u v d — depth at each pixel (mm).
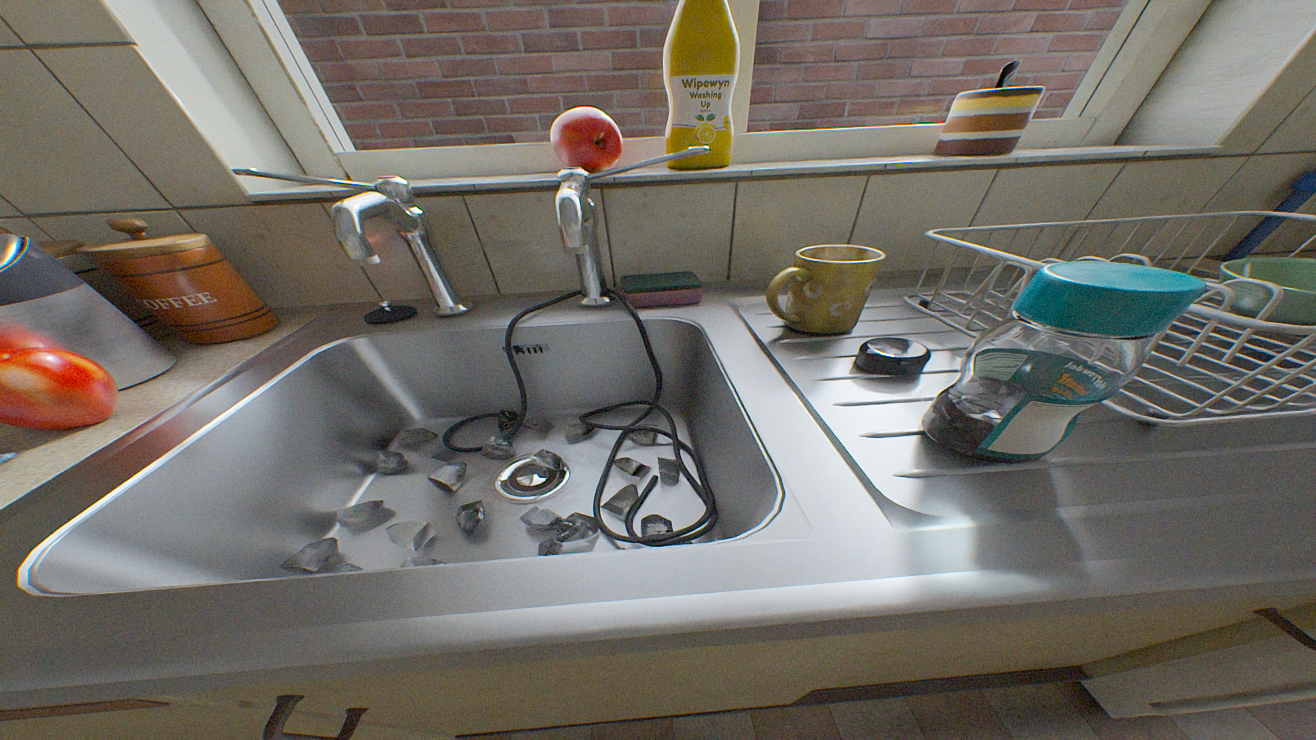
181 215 459
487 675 356
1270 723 751
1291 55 424
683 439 513
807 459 261
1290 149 492
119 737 434
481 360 509
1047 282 195
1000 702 795
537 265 532
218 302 440
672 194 479
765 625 175
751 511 300
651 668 387
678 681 454
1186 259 590
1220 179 513
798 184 480
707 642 191
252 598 193
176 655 171
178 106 387
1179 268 556
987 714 780
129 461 287
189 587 200
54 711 309
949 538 206
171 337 486
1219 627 556
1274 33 433
